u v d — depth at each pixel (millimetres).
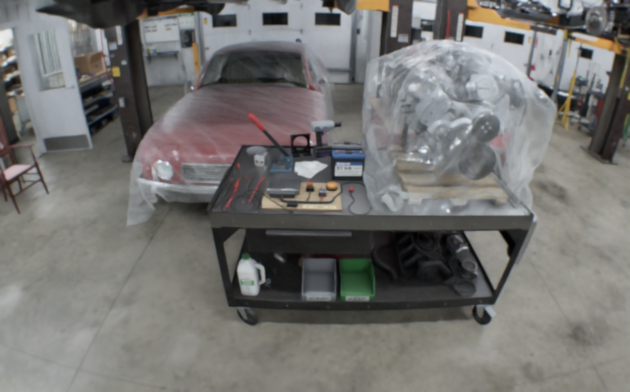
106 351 1754
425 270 2031
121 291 2208
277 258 2174
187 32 7327
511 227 1612
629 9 2092
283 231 1618
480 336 1933
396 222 1596
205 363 1775
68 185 3543
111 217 3012
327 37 7380
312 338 1972
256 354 1856
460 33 3726
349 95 6974
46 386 1450
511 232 1631
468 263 2147
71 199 3272
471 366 1747
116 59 3556
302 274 1971
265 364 1799
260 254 2293
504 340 1885
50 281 2199
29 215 2958
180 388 1615
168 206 3217
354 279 2093
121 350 1779
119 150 4442
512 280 2358
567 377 1570
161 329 1959
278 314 2133
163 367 1719
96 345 1779
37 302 1994
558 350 1754
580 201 3387
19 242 2562
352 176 1896
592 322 1902
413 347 1899
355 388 1671
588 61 7236
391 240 2444
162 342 1873
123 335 1879
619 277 2257
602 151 4625
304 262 2108
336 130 5100
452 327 2015
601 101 5925
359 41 7481
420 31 3560
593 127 5684
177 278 2373
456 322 2049
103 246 2630
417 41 3613
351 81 7886
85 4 1919
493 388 1599
